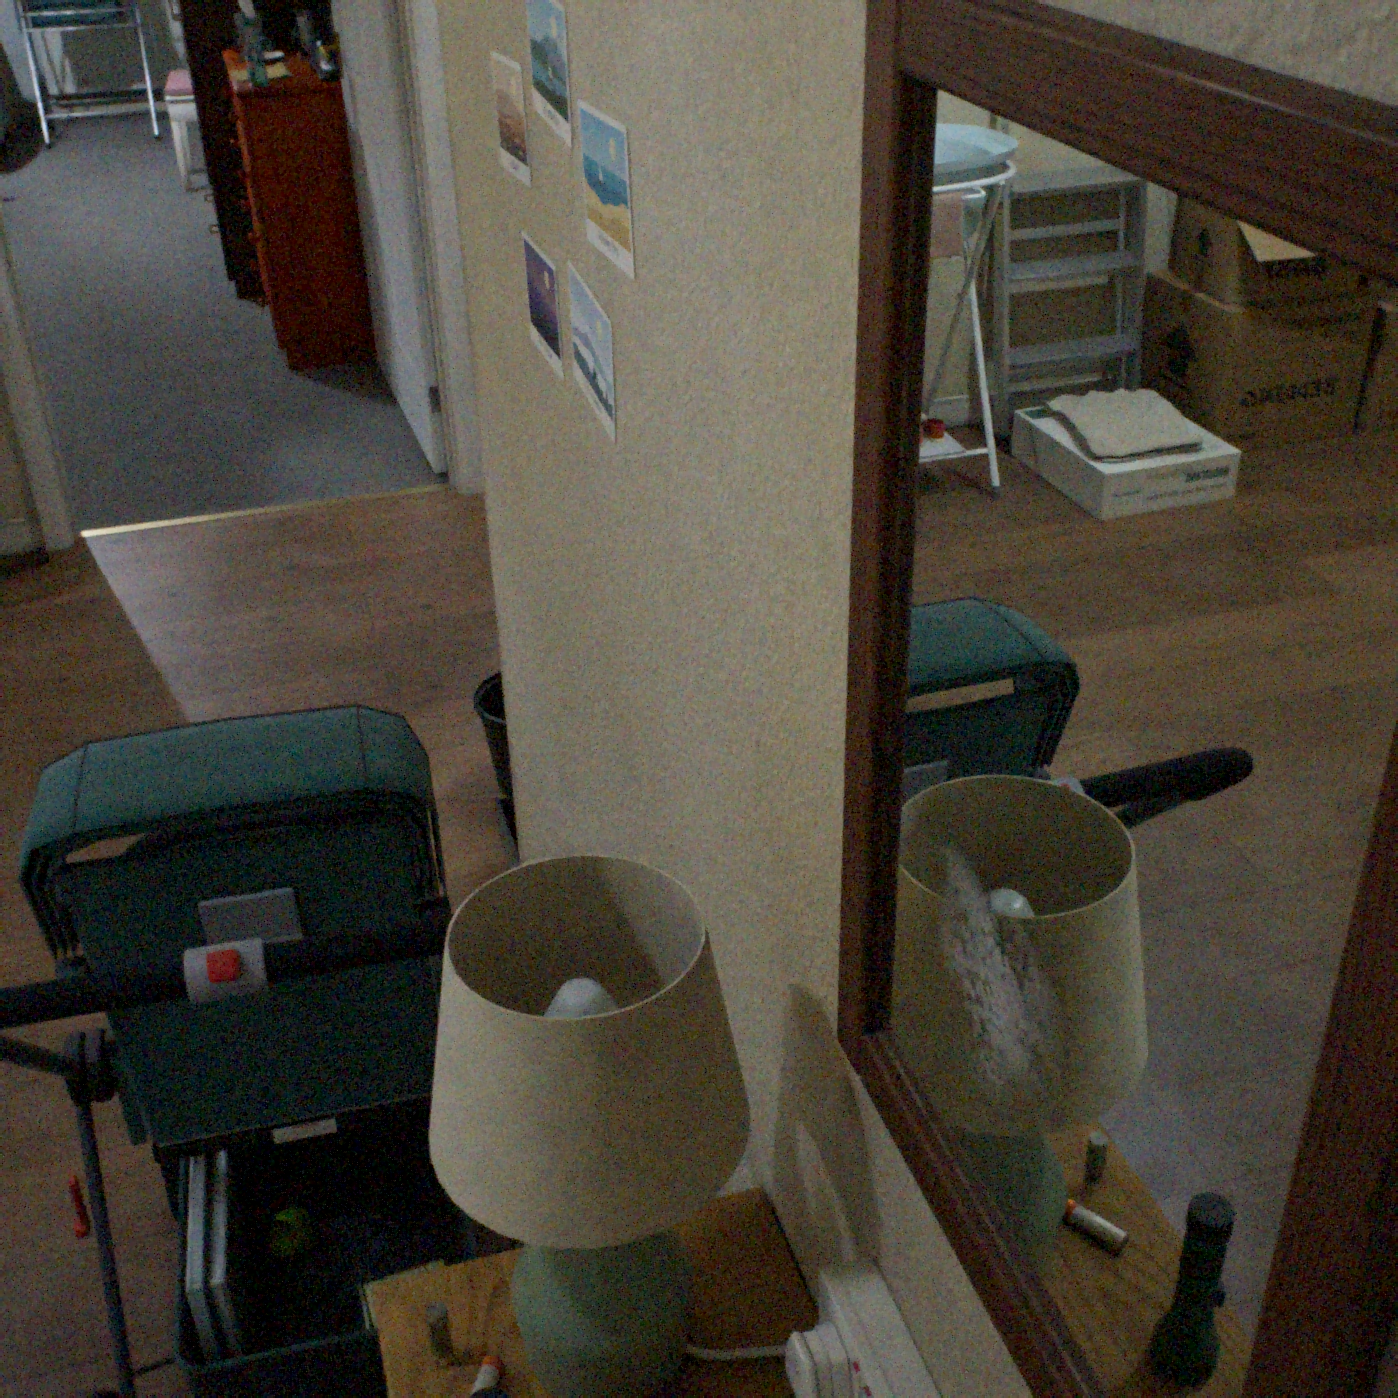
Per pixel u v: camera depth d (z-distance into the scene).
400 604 3.940
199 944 1.618
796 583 0.927
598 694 1.589
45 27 8.180
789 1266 1.186
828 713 0.911
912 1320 0.949
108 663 3.714
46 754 3.387
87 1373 2.109
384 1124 2.181
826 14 0.744
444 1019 0.940
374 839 1.579
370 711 1.640
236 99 5.224
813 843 0.980
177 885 1.555
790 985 1.085
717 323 0.991
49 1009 1.248
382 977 1.721
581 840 1.845
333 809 2.076
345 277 5.302
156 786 1.504
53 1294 2.216
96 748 1.575
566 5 1.233
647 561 1.284
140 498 4.512
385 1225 2.124
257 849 1.550
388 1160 2.209
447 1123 0.955
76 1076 1.751
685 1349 1.116
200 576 4.089
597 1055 0.890
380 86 4.252
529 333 1.622
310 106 5.020
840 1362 0.965
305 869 1.584
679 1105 0.926
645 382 1.192
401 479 4.596
